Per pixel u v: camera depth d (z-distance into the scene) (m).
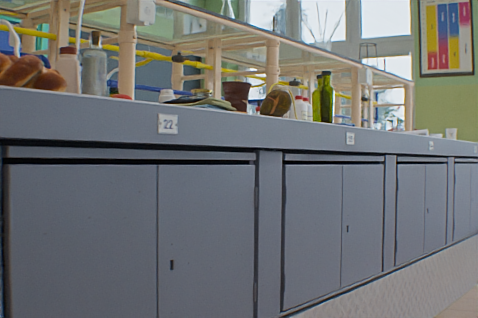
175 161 1.755
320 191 1.903
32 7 2.283
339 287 2.021
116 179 1.194
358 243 2.146
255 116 1.556
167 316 1.313
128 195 1.221
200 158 1.413
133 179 1.233
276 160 1.688
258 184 1.617
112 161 1.890
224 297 1.487
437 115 6.066
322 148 1.860
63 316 1.076
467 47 5.891
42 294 1.039
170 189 1.327
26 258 1.013
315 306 1.884
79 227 1.114
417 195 2.682
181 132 1.319
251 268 1.585
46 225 1.051
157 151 1.293
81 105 1.088
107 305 1.168
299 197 1.793
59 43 2.159
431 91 6.105
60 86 1.080
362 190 2.172
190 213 1.382
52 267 1.059
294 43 3.015
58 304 1.068
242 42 2.950
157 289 1.291
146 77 6.835
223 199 1.486
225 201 1.492
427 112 6.126
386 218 2.368
